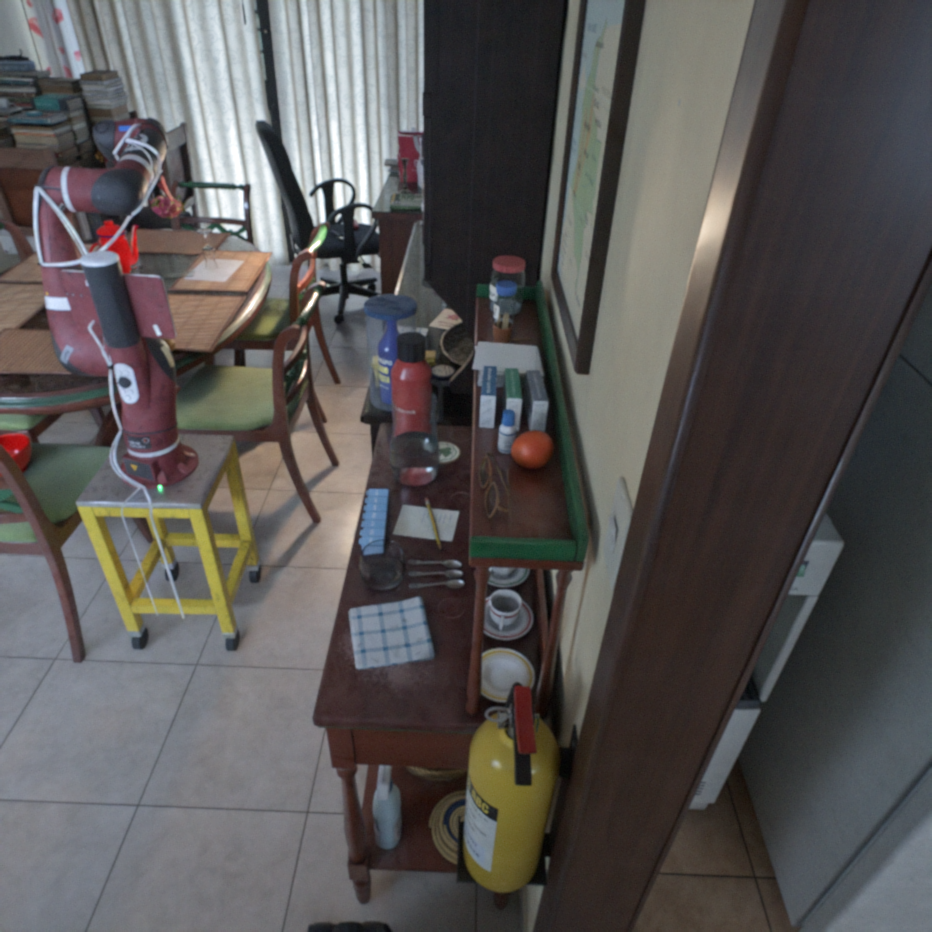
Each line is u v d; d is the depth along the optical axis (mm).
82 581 2389
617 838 979
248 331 2997
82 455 2206
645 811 931
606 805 924
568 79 1390
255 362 3730
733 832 1764
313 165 4464
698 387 531
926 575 1157
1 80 3703
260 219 4624
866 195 445
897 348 507
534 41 1464
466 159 1609
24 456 2068
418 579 1357
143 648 2154
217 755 1885
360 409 3375
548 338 1319
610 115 816
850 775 1353
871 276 477
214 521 2667
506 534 924
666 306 624
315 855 1683
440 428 1804
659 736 822
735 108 456
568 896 1101
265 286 2711
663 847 992
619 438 793
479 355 1282
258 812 1763
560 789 1090
